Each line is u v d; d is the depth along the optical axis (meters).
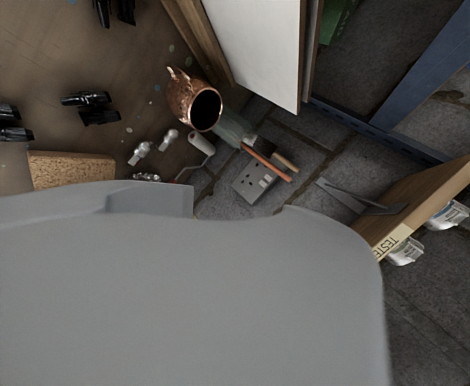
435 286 0.286
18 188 0.244
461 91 0.303
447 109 0.308
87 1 0.176
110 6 0.189
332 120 0.388
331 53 0.408
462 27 0.147
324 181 0.375
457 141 0.297
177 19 0.233
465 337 0.264
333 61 0.403
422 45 0.335
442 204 0.186
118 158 0.325
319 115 0.401
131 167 0.359
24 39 0.164
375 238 0.217
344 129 0.375
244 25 0.188
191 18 0.227
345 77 0.388
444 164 0.221
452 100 0.306
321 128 0.396
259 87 0.283
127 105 0.273
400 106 0.249
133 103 0.277
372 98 0.360
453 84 0.308
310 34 0.169
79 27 0.184
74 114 0.233
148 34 0.230
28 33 0.163
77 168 0.260
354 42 0.389
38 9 0.158
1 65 0.165
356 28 0.391
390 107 0.262
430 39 0.331
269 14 0.155
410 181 0.270
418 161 0.308
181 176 0.501
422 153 0.287
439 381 0.269
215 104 0.324
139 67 0.249
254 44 0.203
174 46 0.262
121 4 0.187
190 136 0.401
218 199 0.486
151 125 0.326
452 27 0.151
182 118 0.291
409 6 0.352
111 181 0.060
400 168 0.326
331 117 0.381
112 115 0.252
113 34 0.207
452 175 0.186
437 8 0.332
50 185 0.249
